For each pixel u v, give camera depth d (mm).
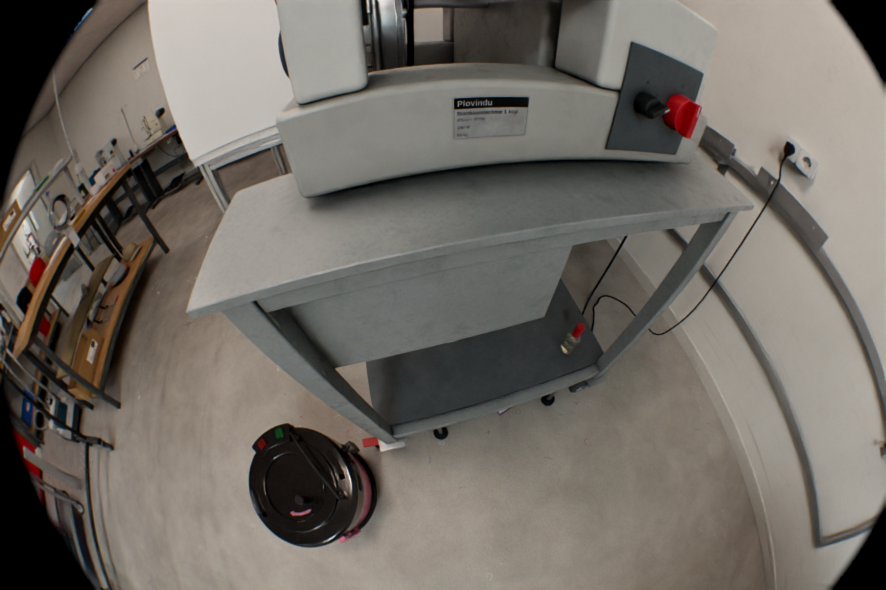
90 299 883
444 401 780
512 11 275
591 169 298
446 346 886
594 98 222
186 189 2175
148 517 453
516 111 221
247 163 2317
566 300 997
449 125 218
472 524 727
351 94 176
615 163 317
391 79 200
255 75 559
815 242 384
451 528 718
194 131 587
